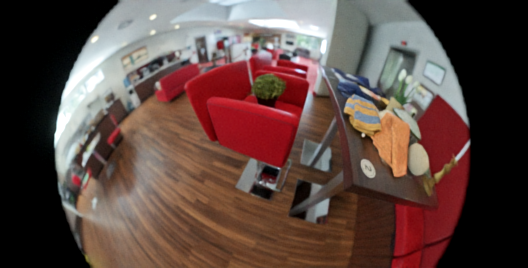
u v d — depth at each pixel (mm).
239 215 1011
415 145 134
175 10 889
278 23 5498
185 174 1235
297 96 620
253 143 423
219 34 5314
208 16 2642
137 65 2026
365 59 1822
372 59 1487
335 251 746
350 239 797
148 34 1383
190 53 4376
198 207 1016
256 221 984
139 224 711
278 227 952
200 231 866
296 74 680
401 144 147
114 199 743
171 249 670
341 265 627
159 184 1102
